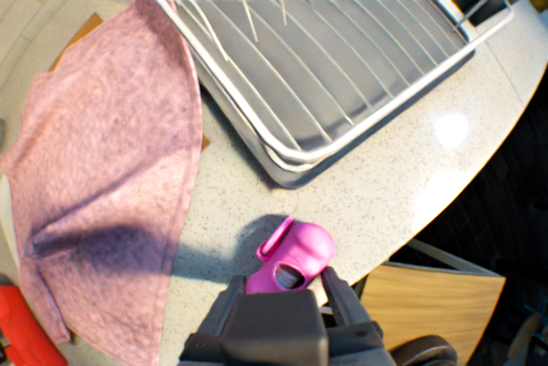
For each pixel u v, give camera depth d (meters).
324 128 0.210
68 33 0.230
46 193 0.222
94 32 0.218
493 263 1.057
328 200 0.212
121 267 0.218
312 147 0.211
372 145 0.210
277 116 0.212
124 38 0.217
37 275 0.203
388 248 0.209
